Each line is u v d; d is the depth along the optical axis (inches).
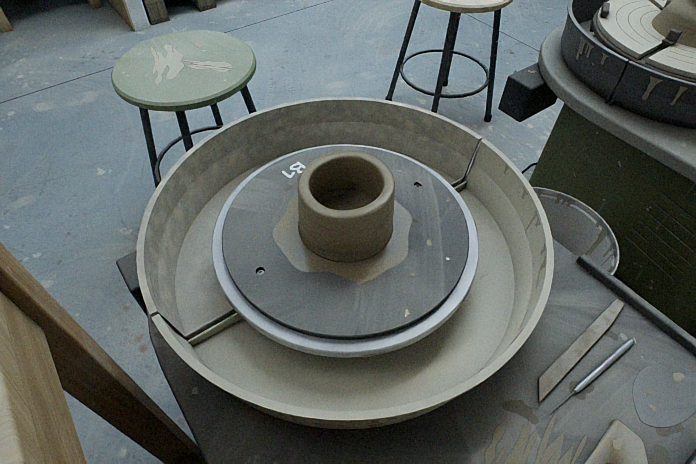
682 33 33.94
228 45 40.83
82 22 81.53
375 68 71.74
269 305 19.55
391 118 28.52
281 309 19.43
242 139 27.32
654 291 40.54
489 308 22.40
